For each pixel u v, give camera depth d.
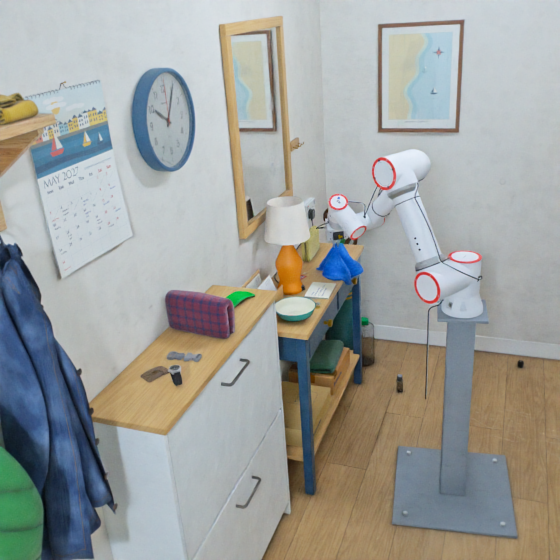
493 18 3.019
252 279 2.606
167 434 1.597
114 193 1.700
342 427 3.147
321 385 3.076
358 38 3.266
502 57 3.072
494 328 3.643
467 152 3.305
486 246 3.469
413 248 2.222
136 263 1.851
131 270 1.829
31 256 1.441
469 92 3.186
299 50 3.034
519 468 2.800
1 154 1.241
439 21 3.080
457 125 3.243
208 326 1.941
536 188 3.259
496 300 3.572
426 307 3.737
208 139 2.217
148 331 1.944
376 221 2.588
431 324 3.770
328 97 3.441
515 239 3.399
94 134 1.607
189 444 1.713
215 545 1.935
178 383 1.714
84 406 1.406
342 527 2.557
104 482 1.488
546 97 3.075
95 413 1.636
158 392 1.706
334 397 3.058
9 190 1.362
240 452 2.066
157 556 1.779
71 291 1.584
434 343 3.803
